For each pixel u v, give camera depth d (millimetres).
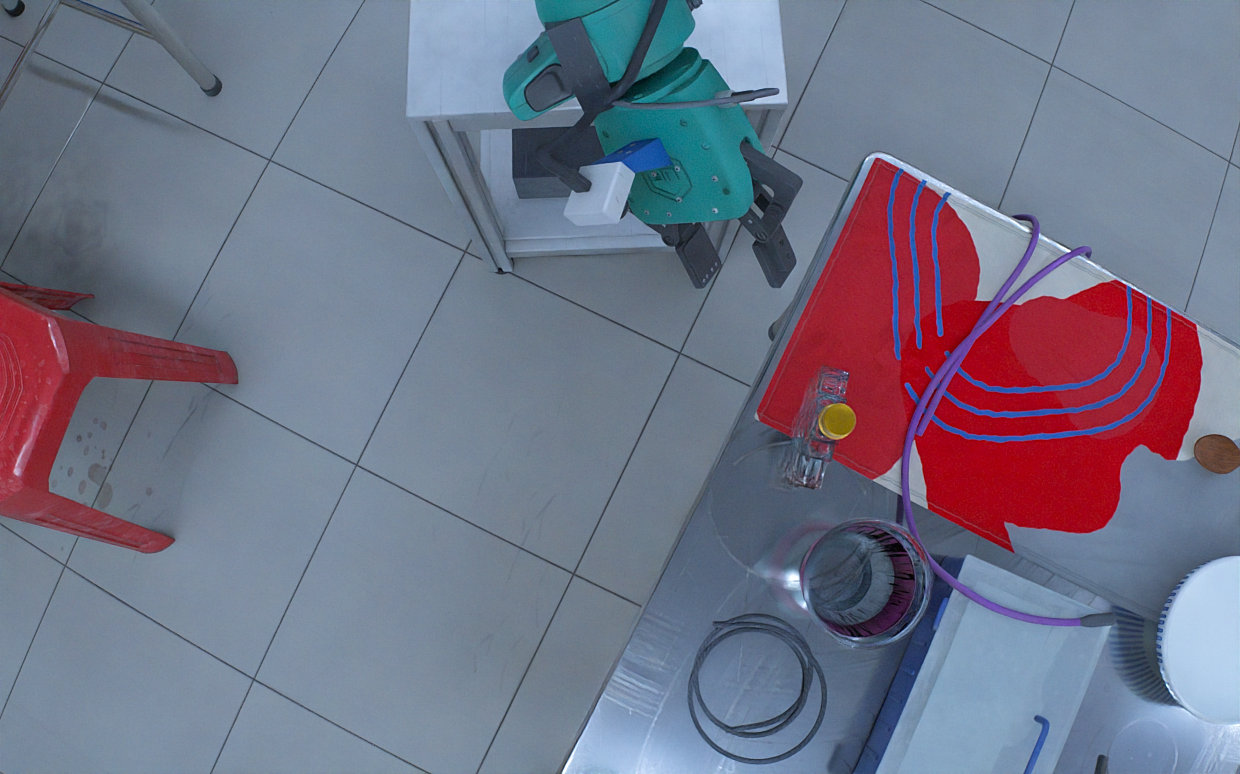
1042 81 1745
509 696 1570
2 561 1591
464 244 1685
